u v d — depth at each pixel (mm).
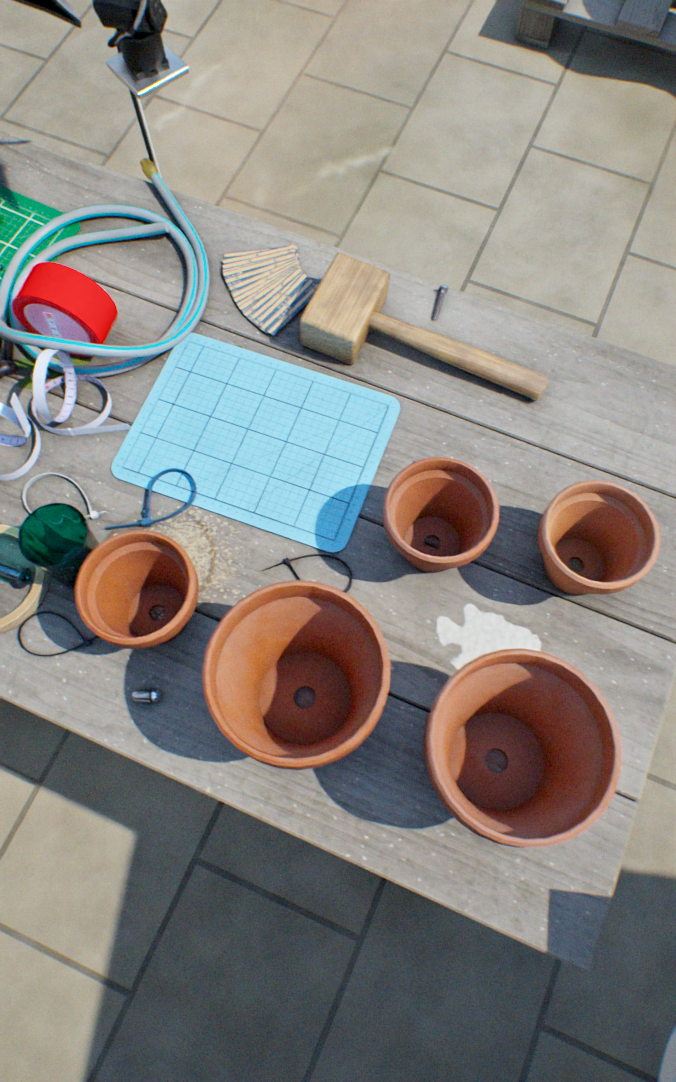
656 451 966
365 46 2351
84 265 1066
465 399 992
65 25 2381
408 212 2123
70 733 1626
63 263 1068
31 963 1474
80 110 2256
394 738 841
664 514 936
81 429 961
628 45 2354
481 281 2041
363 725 699
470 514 879
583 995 1456
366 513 936
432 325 1032
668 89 2289
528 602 896
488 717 844
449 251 2076
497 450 966
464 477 860
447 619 888
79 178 1122
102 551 813
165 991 1458
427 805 817
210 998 1454
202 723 847
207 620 888
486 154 2198
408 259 2067
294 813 814
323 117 2248
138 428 973
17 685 861
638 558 830
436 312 1031
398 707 853
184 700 856
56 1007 1448
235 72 2311
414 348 997
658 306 2014
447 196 2144
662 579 906
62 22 2386
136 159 2190
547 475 954
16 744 1618
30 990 1458
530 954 1481
